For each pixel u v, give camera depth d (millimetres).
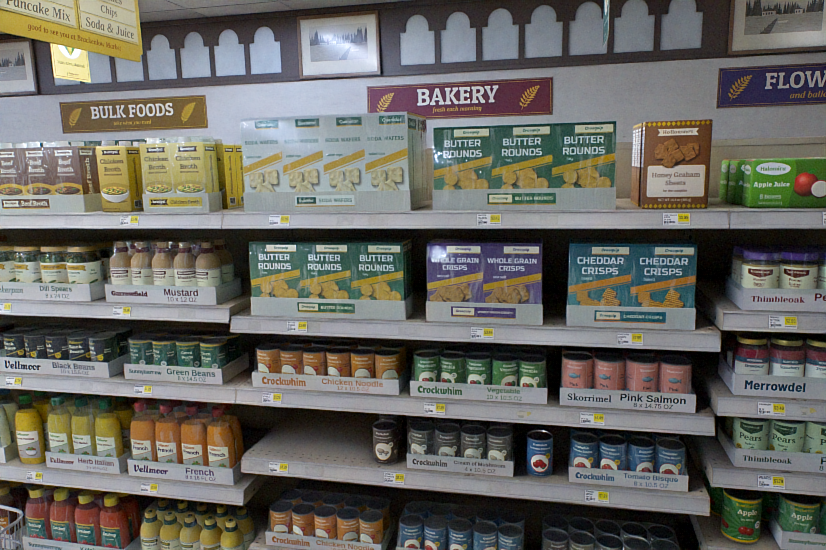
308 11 8123
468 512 1815
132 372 1853
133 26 4038
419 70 7955
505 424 1725
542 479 1632
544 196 1502
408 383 1764
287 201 1649
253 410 2236
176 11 8115
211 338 1847
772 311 1428
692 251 1456
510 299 1569
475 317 1594
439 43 7856
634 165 1623
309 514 1829
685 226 1416
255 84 8499
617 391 1548
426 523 1764
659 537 1669
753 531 1549
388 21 7944
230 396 1765
